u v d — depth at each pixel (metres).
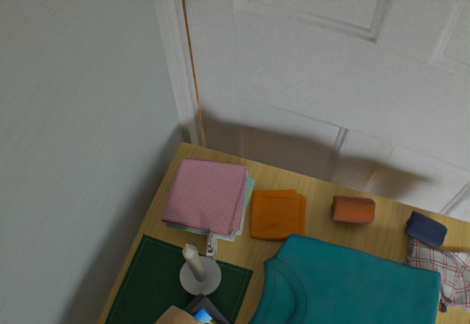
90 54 0.493
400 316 0.593
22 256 0.451
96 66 0.517
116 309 0.678
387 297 0.613
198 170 0.775
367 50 0.649
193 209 0.730
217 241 0.749
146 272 0.717
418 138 0.781
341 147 0.929
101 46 0.513
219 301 0.684
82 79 0.494
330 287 0.633
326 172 1.066
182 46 0.755
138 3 0.569
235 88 0.893
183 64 0.776
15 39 0.345
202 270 0.633
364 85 0.725
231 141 1.099
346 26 0.637
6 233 0.411
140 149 0.748
